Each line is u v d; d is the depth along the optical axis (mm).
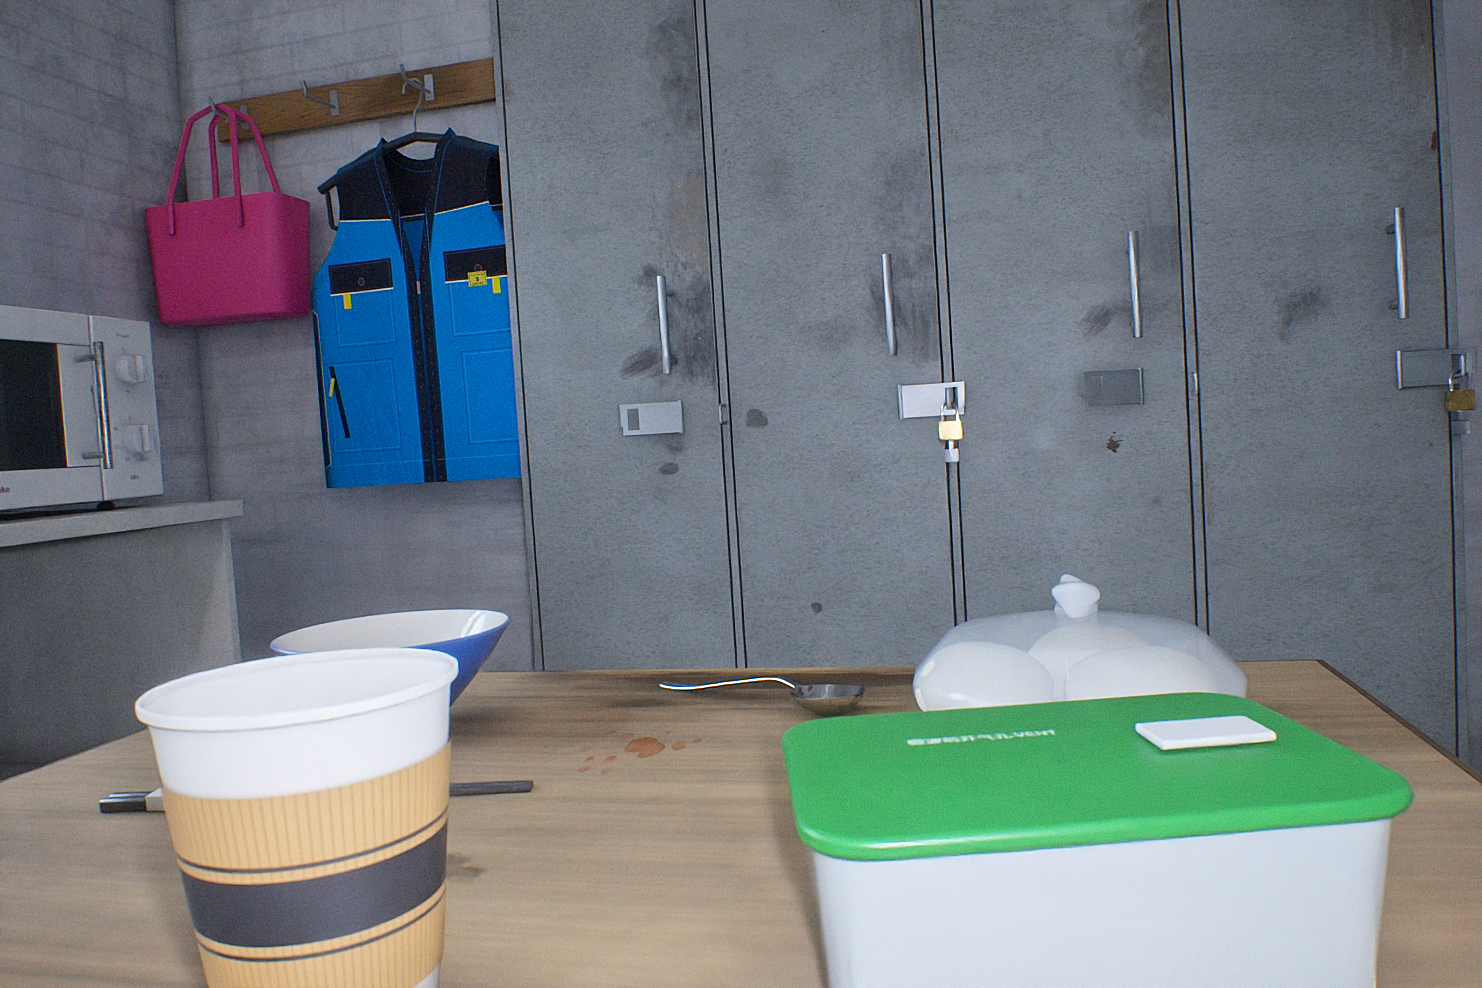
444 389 2017
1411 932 343
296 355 2206
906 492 1487
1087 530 1436
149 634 1598
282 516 2237
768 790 530
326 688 357
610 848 466
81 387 1407
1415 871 388
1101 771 325
